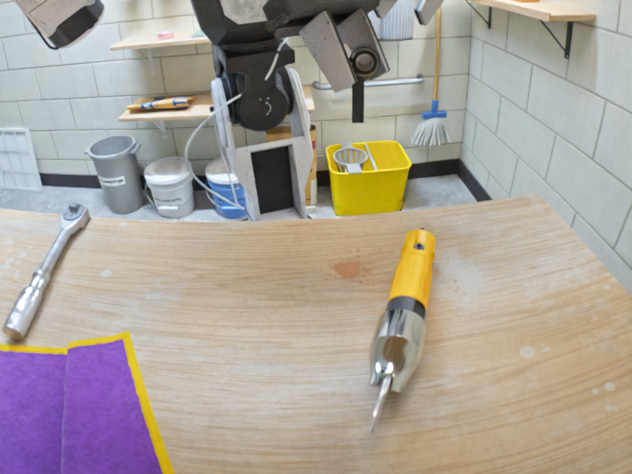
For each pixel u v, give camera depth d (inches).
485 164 62.81
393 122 73.70
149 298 15.37
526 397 8.20
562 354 9.16
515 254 14.67
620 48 29.58
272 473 7.75
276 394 10.52
